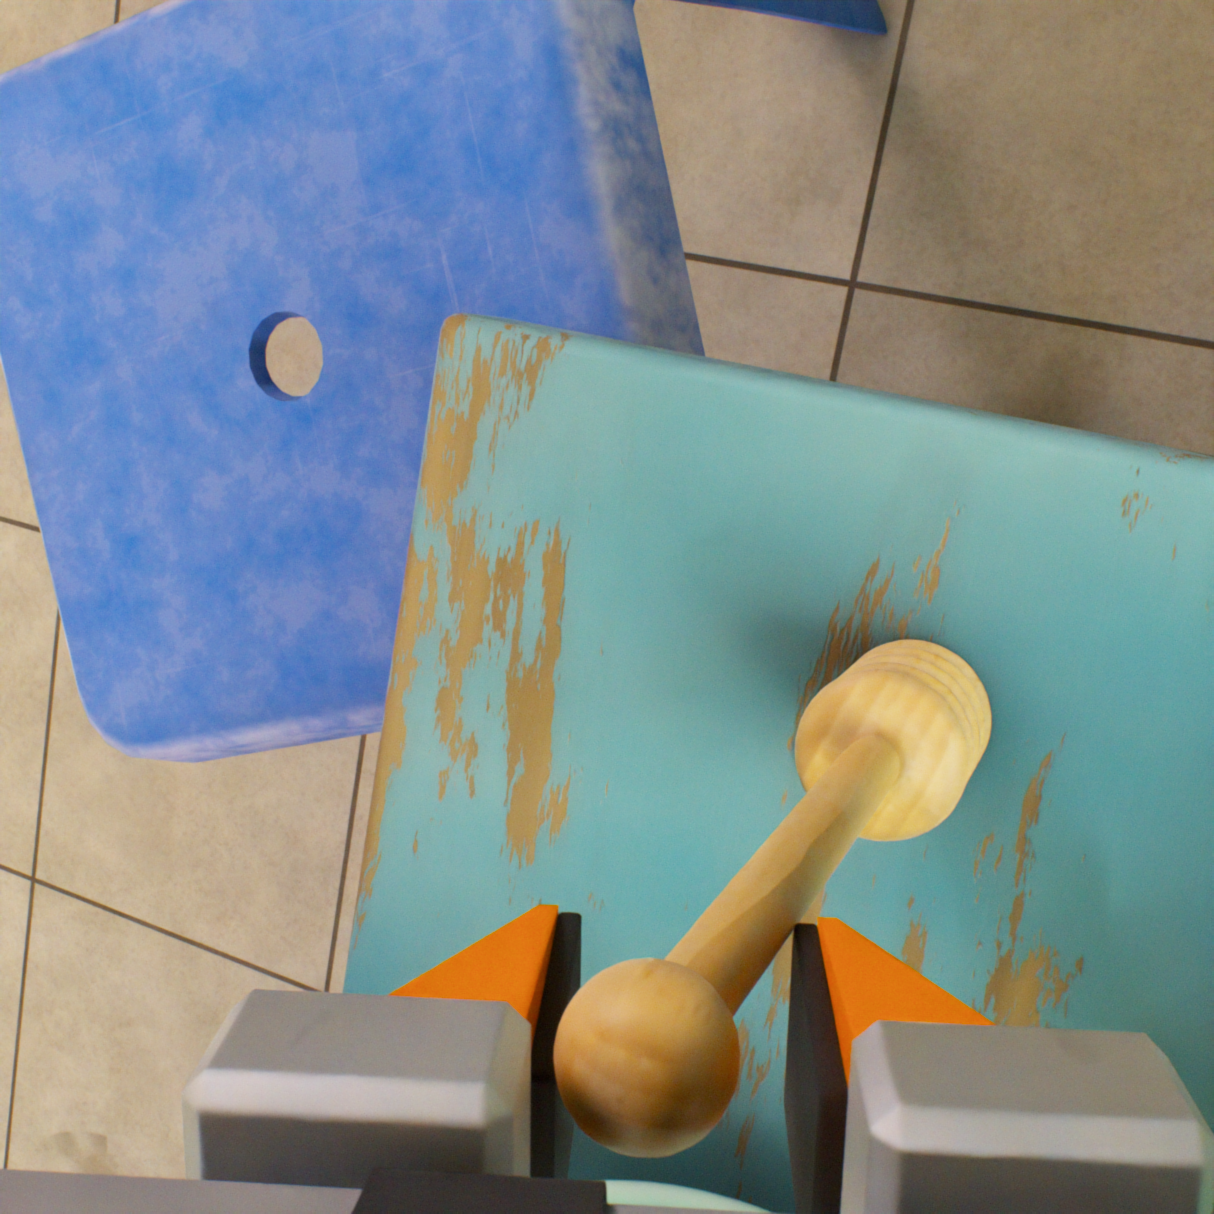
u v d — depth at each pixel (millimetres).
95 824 1187
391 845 223
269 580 588
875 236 885
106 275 599
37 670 1189
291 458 577
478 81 524
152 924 1178
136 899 1181
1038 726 183
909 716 163
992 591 183
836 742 166
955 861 189
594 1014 90
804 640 193
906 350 887
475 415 208
